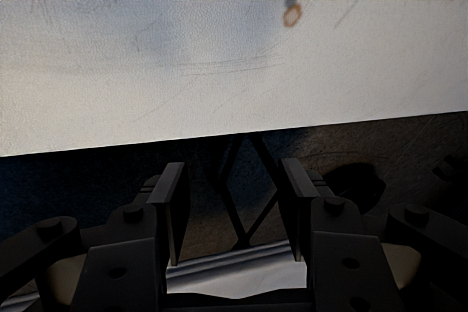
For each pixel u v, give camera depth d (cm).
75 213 120.6
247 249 54.3
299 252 9.4
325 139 143.2
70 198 113.5
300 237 9.3
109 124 20.2
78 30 15.5
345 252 5.4
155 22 16.5
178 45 17.9
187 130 23.0
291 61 21.6
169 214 8.9
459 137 193.6
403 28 23.0
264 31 19.1
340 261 5.2
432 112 33.7
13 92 16.6
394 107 30.3
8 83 16.1
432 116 162.1
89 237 7.9
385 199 229.1
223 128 24.2
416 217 7.3
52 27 15.0
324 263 5.2
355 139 152.3
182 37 17.6
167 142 109.8
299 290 5.6
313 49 21.5
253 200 161.7
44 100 17.5
